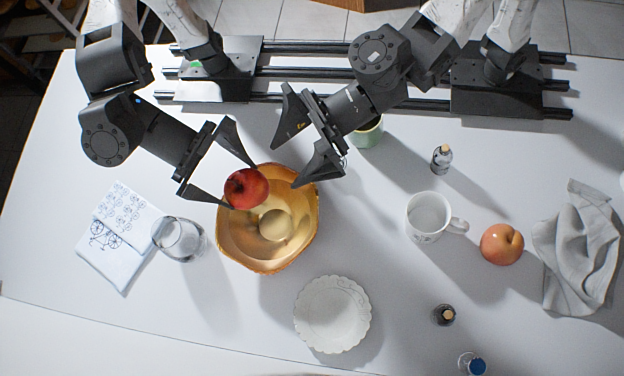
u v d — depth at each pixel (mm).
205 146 504
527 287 736
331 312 770
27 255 934
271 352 773
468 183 820
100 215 912
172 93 995
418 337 740
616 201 756
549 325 707
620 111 814
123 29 464
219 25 2036
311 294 781
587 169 787
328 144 491
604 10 1720
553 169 800
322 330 761
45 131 1053
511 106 831
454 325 736
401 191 837
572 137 814
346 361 747
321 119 510
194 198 519
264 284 820
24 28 1468
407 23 520
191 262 860
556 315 710
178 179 570
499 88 842
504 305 733
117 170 968
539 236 750
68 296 880
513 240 704
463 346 722
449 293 757
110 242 900
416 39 514
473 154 838
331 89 944
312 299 780
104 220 907
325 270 809
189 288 842
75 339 524
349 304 769
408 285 774
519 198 793
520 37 681
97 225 918
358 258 807
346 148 564
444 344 728
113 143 438
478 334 724
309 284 783
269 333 786
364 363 740
